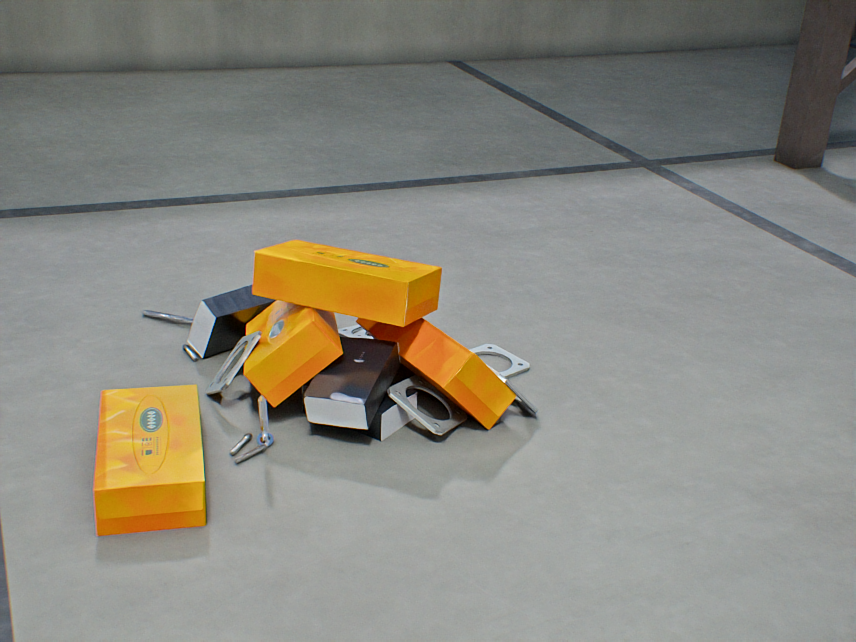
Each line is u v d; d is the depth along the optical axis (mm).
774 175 2051
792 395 1273
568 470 1103
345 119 2269
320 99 2406
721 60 2977
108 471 978
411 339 1171
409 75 2661
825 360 1360
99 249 1565
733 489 1089
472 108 2405
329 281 1140
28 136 2030
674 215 1824
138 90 2380
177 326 1355
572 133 2258
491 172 1993
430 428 1124
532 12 2867
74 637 860
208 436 1128
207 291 1454
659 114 2429
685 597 936
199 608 893
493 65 2808
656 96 2580
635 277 1573
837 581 969
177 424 1054
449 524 1010
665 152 2161
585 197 1889
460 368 1111
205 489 1043
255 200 1789
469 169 2003
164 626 874
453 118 2321
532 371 1293
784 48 3153
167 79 2484
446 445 1134
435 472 1087
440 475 1082
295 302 1160
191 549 961
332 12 2663
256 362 1124
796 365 1343
